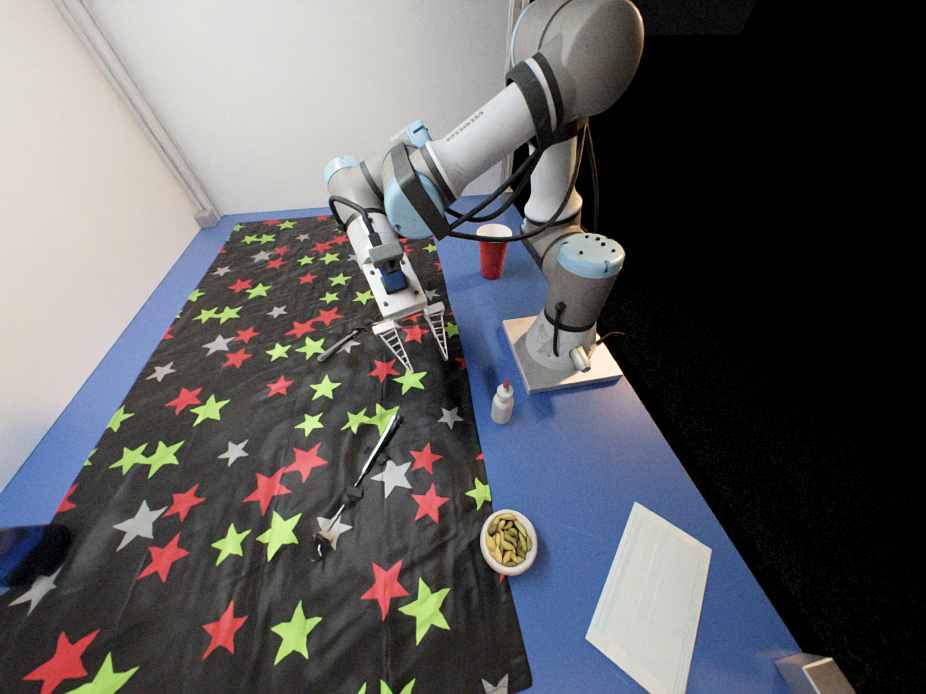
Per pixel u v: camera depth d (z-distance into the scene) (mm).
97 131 627
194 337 608
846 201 3009
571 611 340
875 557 1098
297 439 468
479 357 578
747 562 1087
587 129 385
